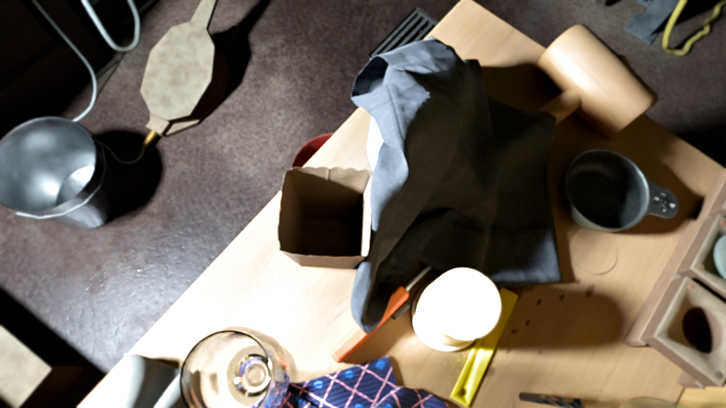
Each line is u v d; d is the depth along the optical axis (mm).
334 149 600
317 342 521
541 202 589
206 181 1505
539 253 563
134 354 478
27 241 1404
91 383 1288
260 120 1589
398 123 418
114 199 1397
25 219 1426
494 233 572
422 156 456
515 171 585
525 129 573
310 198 520
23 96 1453
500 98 641
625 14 1852
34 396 1137
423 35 1757
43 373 1105
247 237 555
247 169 1528
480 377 517
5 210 1431
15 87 1411
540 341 537
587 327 546
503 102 618
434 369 520
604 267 572
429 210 540
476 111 580
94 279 1381
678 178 619
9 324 1323
